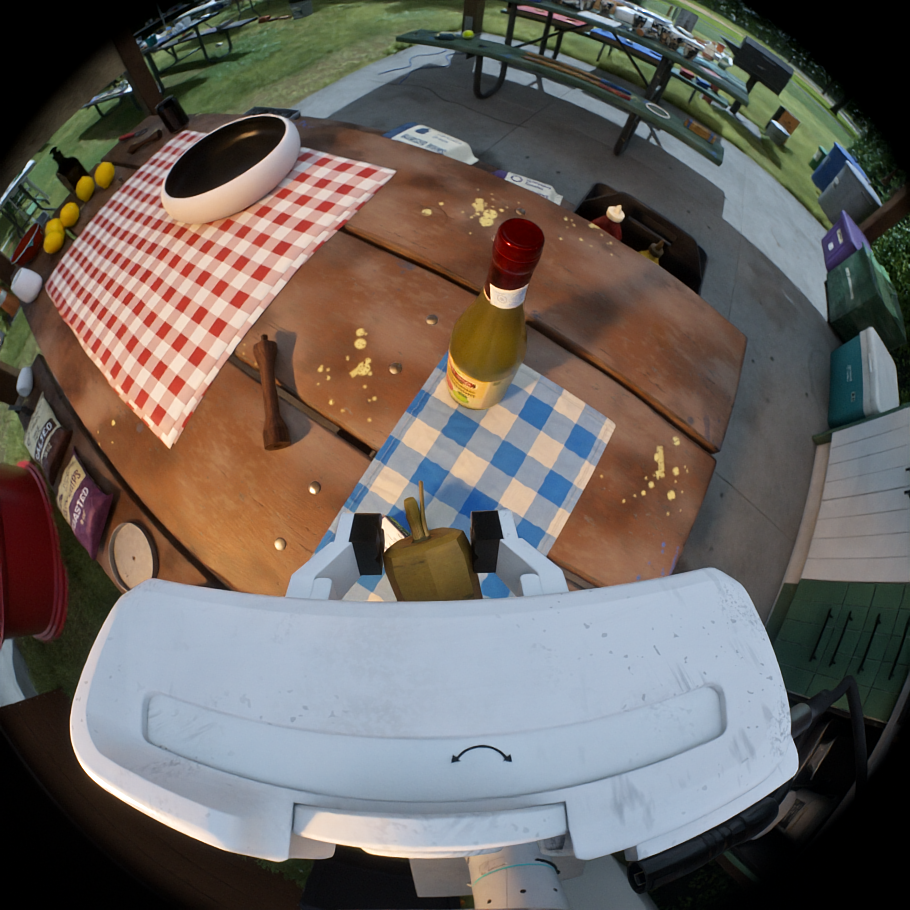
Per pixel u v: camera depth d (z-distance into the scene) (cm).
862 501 82.6
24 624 72.4
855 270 117.1
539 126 156.9
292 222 48.6
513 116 157.9
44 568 90.3
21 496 86.9
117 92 124.8
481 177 52.0
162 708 5.9
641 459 44.3
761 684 6.0
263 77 165.0
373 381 44.6
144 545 67.3
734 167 169.9
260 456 42.3
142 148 55.6
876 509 73.2
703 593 9.0
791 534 120.5
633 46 127.7
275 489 41.7
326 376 44.5
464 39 116.7
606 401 45.4
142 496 40.4
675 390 46.3
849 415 114.8
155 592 8.6
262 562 40.1
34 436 63.4
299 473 42.2
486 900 22.0
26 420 70.3
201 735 5.6
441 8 215.7
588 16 88.3
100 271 46.8
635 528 42.7
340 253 47.9
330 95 159.9
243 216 49.0
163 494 40.7
